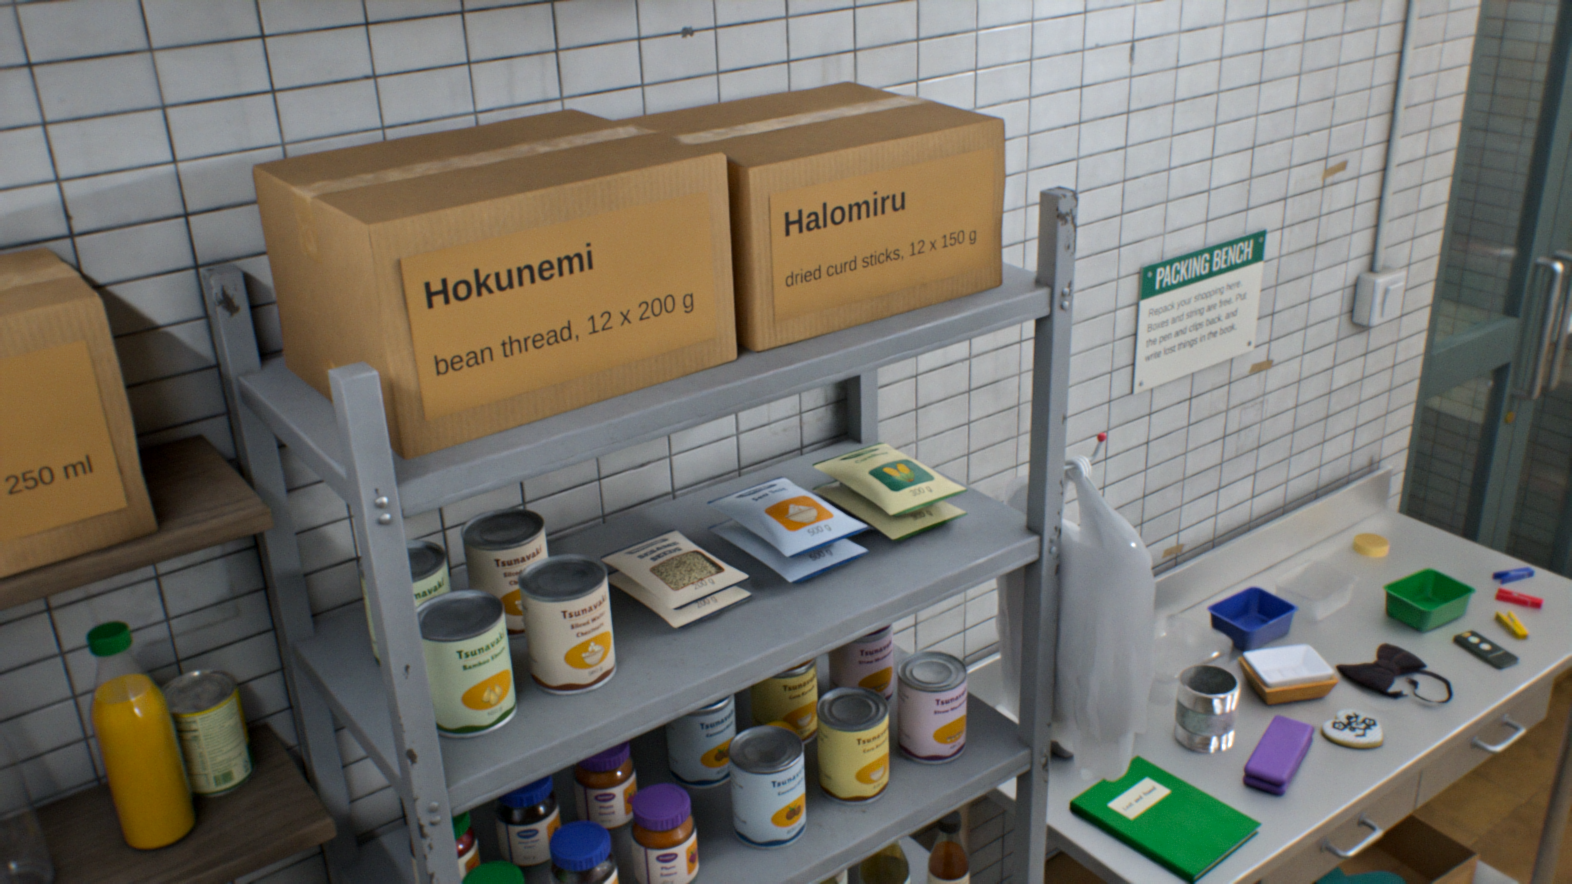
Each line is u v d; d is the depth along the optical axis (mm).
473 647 1309
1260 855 1952
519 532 1487
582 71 1541
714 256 1319
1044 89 1961
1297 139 2339
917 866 2071
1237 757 2147
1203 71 2147
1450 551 2683
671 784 1583
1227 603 2464
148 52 1282
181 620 1468
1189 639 2441
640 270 1273
